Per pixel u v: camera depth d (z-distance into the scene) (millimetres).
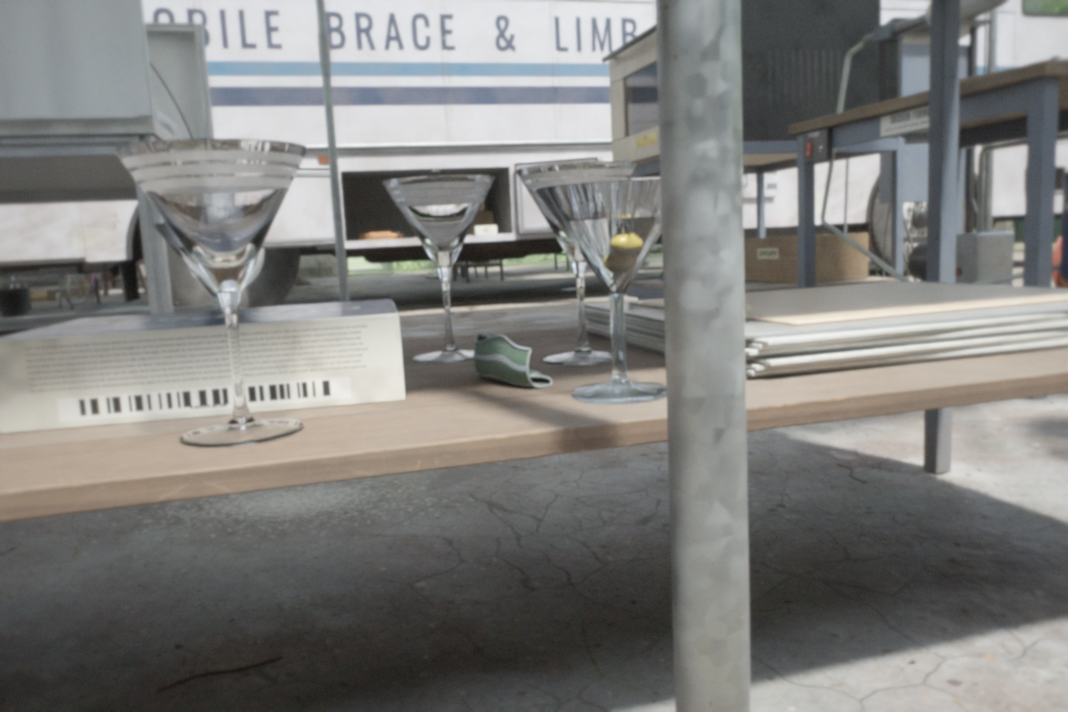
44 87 1718
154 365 633
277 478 499
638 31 5366
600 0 5270
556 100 5274
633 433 558
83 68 1725
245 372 645
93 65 1736
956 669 756
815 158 2501
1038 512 1144
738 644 445
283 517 1278
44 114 1719
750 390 639
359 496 1381
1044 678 734
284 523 1262
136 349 629
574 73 5287
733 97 408
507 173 5315
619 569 1022
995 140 2569
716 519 432
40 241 4577
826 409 597
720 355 421
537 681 772
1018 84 1817
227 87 4756
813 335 685
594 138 5374
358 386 663
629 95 3565
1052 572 950
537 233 5239
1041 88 1752
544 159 5302
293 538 1193
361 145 4976
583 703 731
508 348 700
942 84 1251
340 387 660
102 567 1117
